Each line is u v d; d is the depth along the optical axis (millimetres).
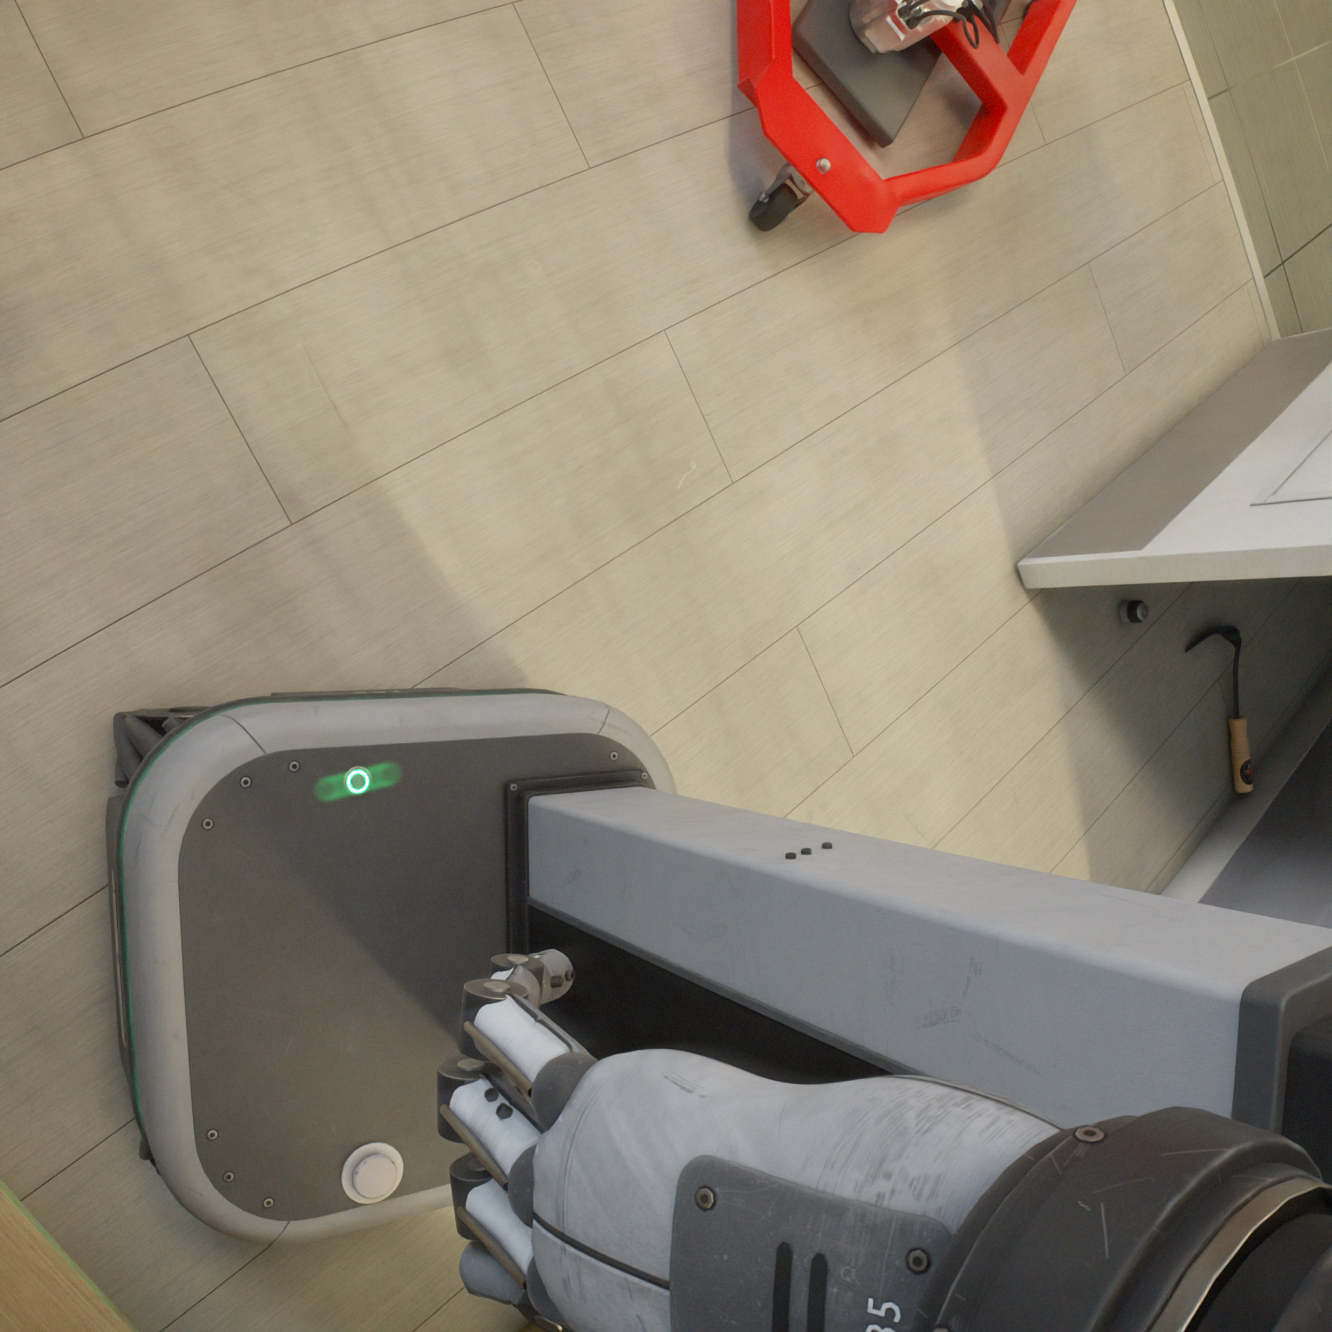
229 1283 937
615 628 1154
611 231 1141
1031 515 1527
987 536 1475
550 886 777
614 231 1143
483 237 1061
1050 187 1549
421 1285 1042
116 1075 887
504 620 1084
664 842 647
